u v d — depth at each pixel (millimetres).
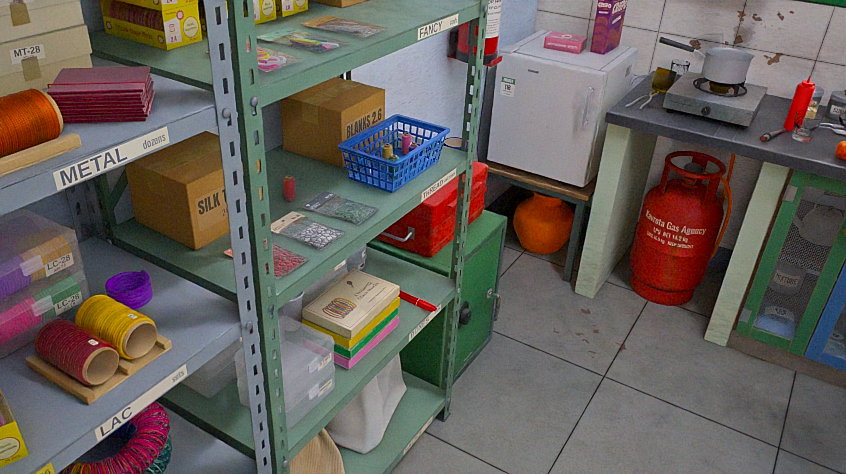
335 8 1508
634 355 2665
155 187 1383
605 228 2783
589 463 2210
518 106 2811
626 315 2878
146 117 945
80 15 1039
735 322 2659
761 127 2460
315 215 1540
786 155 2257
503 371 2557
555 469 2184
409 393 2300
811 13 2579
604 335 2760
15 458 941
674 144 3061
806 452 2288
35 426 995
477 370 2555
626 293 3011
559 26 3108
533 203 3182
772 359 2655
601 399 2455
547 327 2788
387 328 1835
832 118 2558
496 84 2821
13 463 939
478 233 2319
